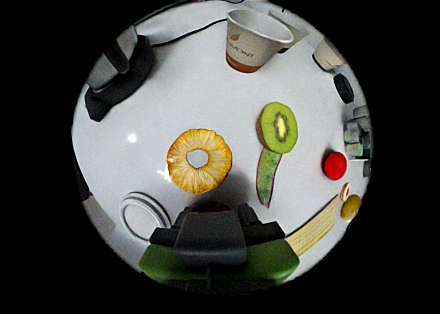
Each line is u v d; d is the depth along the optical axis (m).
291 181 0.175
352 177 0.209
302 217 0.176
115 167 0.142
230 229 0.055
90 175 0.130
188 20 0.173
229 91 0.171
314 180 0.182
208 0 0.189
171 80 0.161
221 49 0.175
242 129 0.170
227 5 0.196
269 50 0.110
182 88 0.163
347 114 0.217
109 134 0.143
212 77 0.169
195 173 0.155
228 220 0.063
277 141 0.136
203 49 0.171
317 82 0.202
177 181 0.151
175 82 0.162
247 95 0.174
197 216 0.069
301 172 0.179
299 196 0.176
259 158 0.168
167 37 0.165
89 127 0.135
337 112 0.206
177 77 0.163
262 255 0.051
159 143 0.155
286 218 0.171
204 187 0.156
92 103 0.103
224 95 0.170
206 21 0.178
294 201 0.174
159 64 0.160
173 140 0.157
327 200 0.187
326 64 0.180
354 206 0.137
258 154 0.170
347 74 0.180
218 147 0.161
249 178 0.167
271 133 0.136
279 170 0.173
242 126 0.170
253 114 0.173
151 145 0.153
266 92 0.179
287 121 0.140
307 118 0.187
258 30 0.130
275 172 0.161
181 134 0.157
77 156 0.123
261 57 0.128
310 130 0.186
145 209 0.134
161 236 0.071
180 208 0.152
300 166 0.179
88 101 0.101
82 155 0.128
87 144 0.132
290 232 0.171
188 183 0.153
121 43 0.066
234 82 0.173
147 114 0.154
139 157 0.149
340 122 0.206
